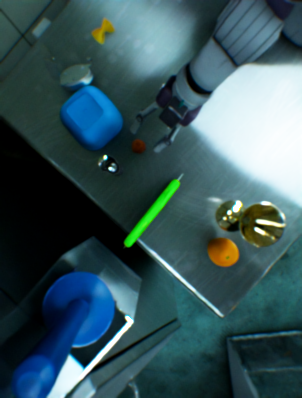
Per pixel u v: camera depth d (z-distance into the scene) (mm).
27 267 329
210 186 373
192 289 376
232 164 372
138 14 378
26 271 320
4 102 389
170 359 1237
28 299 283
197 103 220
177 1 375
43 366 126
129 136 379
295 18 334
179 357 1234
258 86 369
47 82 385
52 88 385
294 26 344
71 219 609
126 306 447
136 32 378
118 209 380
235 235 372
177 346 1235
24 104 387
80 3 382
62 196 713
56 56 384
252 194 370
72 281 235
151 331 439
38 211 503
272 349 1166
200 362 1229
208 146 373
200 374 1229
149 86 377
